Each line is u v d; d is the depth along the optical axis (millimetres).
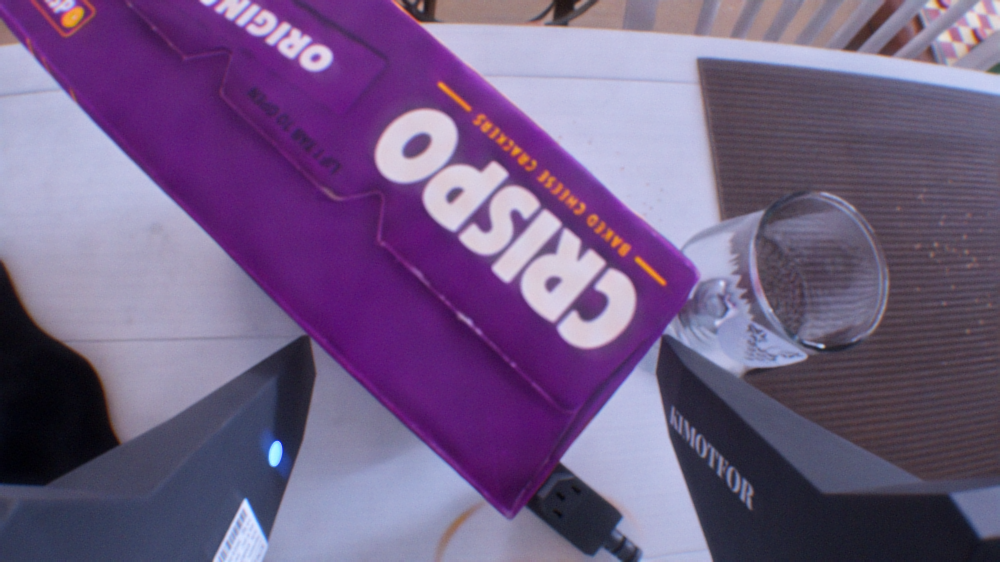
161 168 105
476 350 108
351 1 118
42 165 305
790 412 92
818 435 85
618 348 110
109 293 298
